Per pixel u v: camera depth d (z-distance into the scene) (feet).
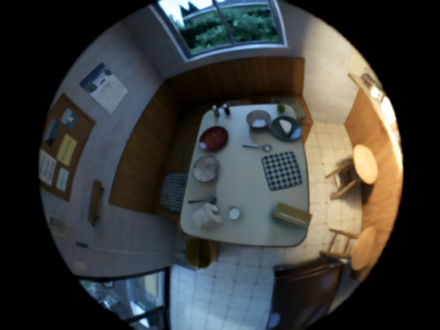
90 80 1.281
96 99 1.691
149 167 3.712
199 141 2.833
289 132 2.244
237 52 2.808
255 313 2.451
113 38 1.103
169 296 3.556
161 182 4.080
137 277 2.606
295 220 1.453
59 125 0.847
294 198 1.880
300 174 1.972
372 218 1.824
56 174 0.908
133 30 1.453
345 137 3.920
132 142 3.039
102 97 1.845
